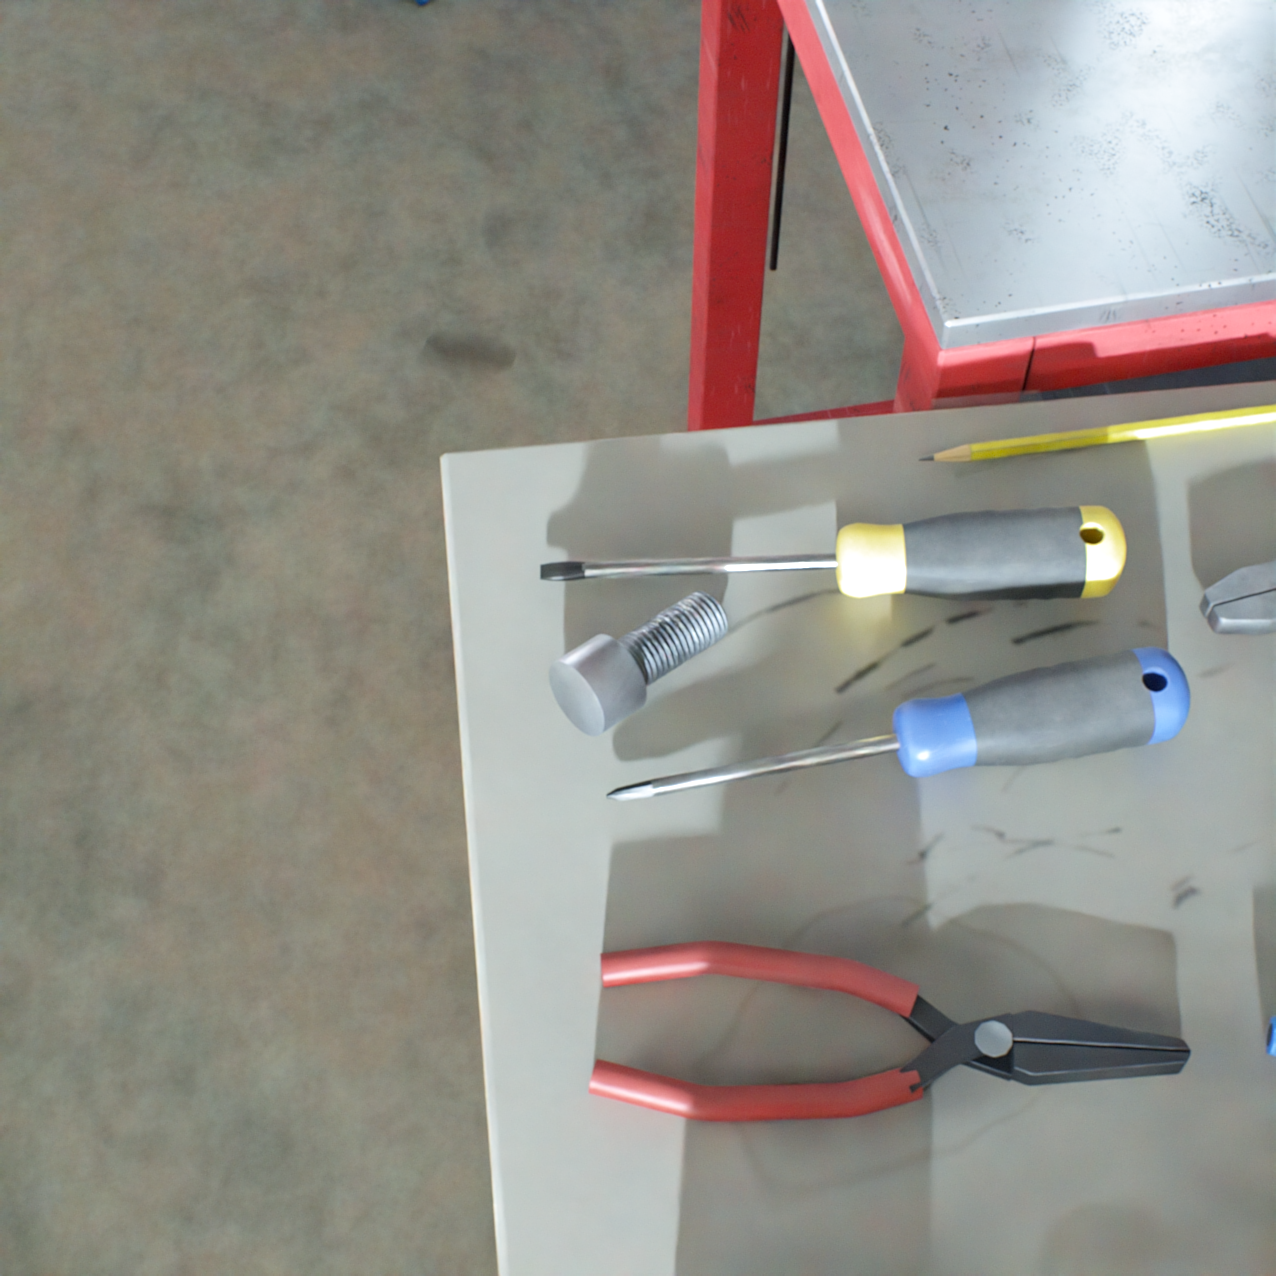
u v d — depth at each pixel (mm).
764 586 710
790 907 635
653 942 628
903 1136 591
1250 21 846
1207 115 811
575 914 634
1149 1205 578
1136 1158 587
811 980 611
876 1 854
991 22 846
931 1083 600
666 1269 568
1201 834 651
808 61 896
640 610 704
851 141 844
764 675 688
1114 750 660
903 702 681
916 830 652
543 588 710
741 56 1101
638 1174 584
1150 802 658
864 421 756
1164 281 755
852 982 609
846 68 829
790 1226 575
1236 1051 606
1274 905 636
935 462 744
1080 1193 580
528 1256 570
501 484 738
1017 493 735
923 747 646
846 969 610
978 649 694
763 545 721
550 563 708
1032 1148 588
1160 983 620
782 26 1090
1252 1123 593
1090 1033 599
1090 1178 583
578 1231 574
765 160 1170
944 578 688
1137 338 775
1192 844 649
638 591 709
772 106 1136
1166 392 765
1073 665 655
